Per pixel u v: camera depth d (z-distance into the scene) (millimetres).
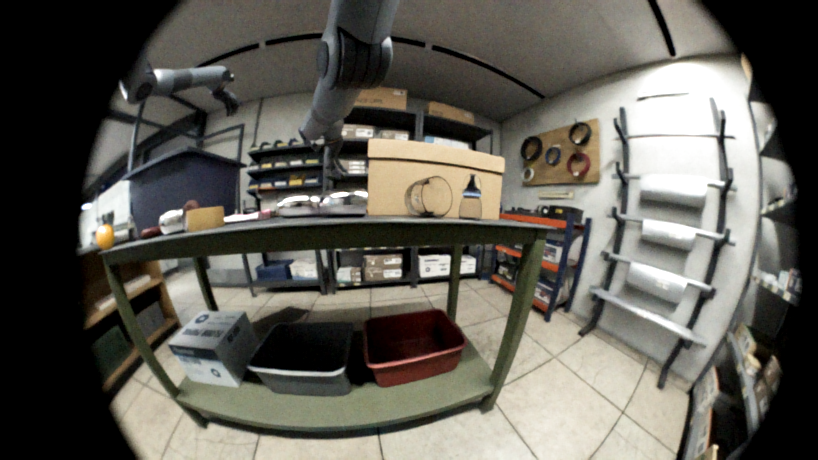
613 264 1086
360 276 1803
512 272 1969
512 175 2288
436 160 425
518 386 797
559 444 426
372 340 772
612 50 448
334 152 471
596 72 767
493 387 597
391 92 1378
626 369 704
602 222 1209
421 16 617
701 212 387
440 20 659
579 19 346
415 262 1956
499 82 1387
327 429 371
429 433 557
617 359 816
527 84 1295
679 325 498
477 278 2427
